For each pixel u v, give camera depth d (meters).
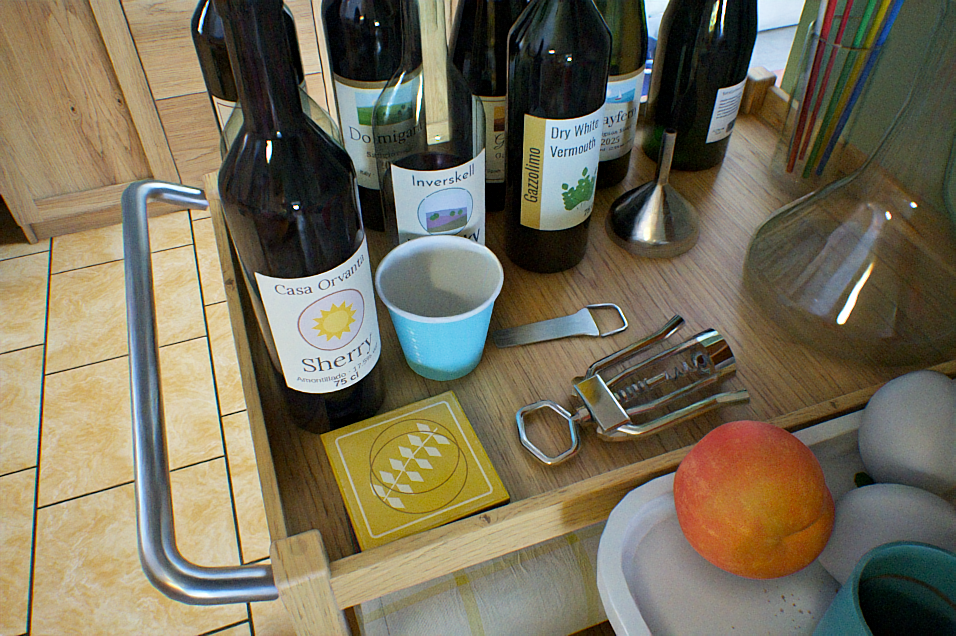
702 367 0.549
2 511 1.340
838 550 0.407
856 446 0.500
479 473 0.483
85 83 1.644
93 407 1.503
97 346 1.619
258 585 0.420
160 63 1.662
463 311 0.596
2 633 1.187
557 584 0.652
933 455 0.434
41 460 1.415
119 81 1.658
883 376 0.567
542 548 0.671
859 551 0.396
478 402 0.552
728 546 0.394
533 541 0.482
